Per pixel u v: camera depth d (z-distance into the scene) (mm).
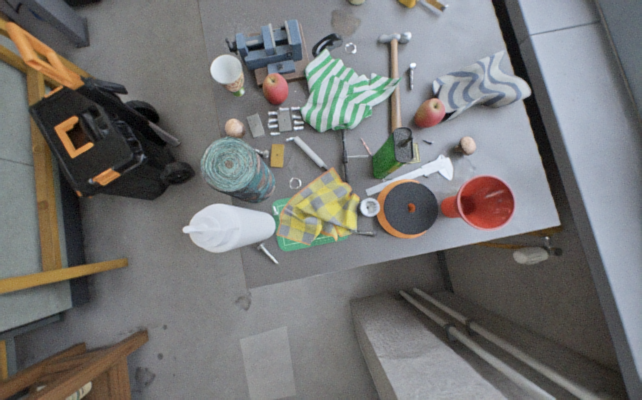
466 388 534
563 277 644
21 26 1409
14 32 612
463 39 493
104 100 862
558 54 457
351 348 1253
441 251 1244
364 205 432
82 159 929
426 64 487
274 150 460
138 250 1308
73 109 950
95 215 1328
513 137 471
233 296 1281
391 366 662
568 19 465
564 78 452
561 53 457
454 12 499
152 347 1254
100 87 813
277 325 1265
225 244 248
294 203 452
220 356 1249
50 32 1445
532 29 462
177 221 1324
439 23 497
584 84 450
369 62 488
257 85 483
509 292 846
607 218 424
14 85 1128
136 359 1248
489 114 476
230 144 318
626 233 421
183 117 1387
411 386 574
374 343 798
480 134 472
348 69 478
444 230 452
